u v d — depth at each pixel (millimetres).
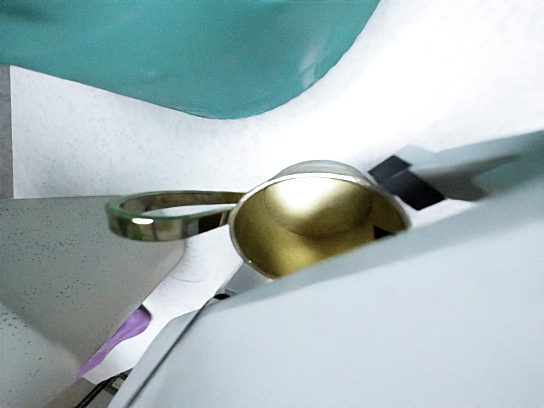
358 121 105
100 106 144
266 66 61
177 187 160
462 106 91
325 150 117
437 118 96
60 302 85
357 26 75
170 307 262
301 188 118
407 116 99
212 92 70
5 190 240
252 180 139
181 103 80
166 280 233
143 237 51
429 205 51
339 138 112
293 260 96
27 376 73
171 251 166
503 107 88
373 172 57
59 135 168
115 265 114
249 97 83
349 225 122
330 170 63
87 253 103
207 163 142
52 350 79
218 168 142
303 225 130
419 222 122
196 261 200
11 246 83
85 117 152
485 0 75
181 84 60
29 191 221
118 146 157
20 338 71
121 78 53
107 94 137
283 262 92
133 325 258
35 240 90
